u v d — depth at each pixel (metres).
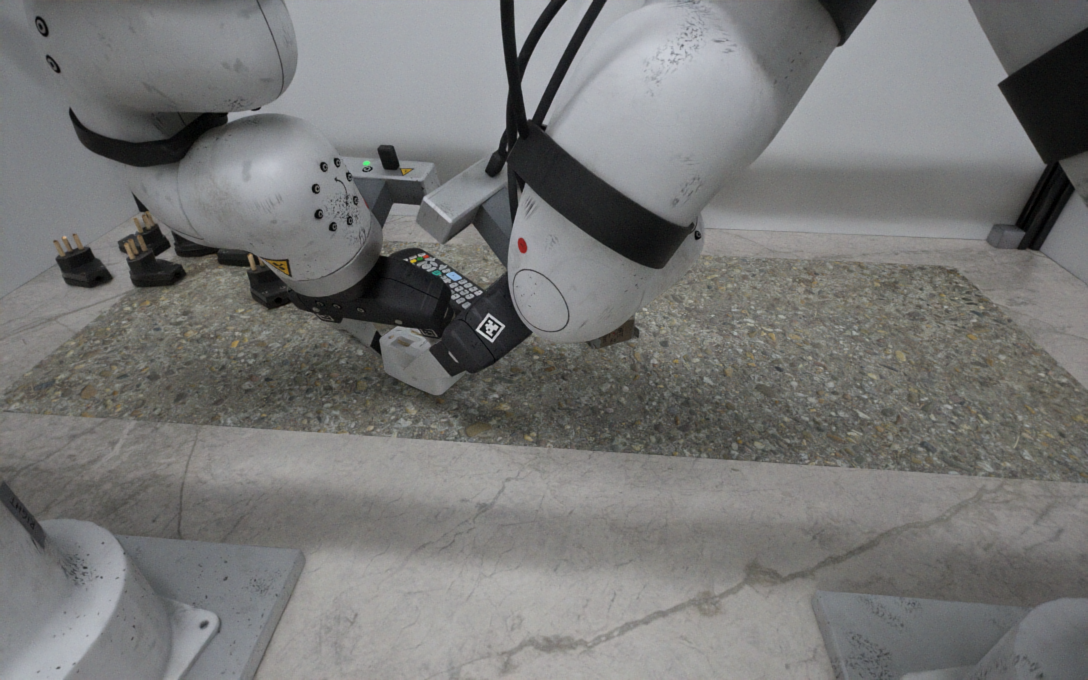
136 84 0.269
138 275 0.700
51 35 0.260
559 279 0.272
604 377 0.574
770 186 0.823
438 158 0.839
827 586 0.394
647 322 0.656
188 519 0.434
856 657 0.341
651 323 0.654
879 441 0.505
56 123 0.748
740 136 0.218
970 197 0.809
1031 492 0.462
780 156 0.798
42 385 0.557
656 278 0.304
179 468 0.475
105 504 0.444
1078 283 0.740
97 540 0.316
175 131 0.327
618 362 0.595
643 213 0.227
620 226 0.231
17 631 0.257
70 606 0.282
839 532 0.429
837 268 0.766
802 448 0.497
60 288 0.708
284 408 0.533
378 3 0.728
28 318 0.654
